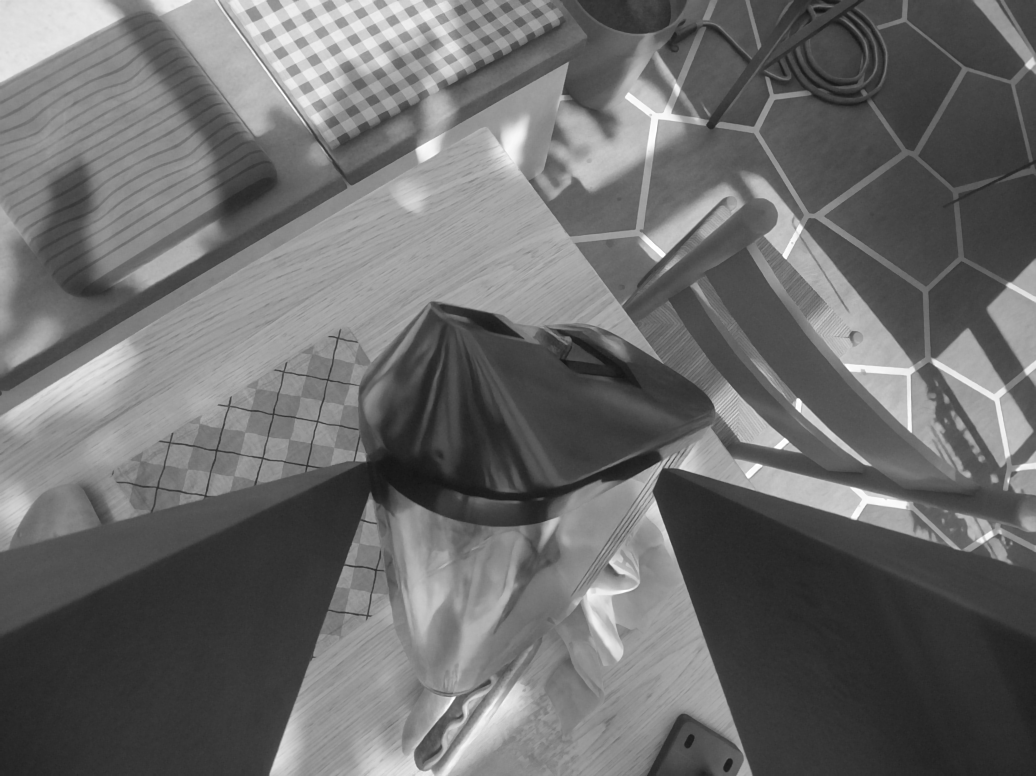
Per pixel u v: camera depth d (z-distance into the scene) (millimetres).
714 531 85
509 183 426
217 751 53
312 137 717
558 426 82
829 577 55
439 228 412
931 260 1363
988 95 1473
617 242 1246
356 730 354
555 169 1249
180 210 635
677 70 1338
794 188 1339
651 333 740
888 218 1363
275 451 371
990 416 1321
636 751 377
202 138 656
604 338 134
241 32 732
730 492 85
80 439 356
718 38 1370
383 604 367
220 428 368
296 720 350
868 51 1412
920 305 1339
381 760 353
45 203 615
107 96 646
